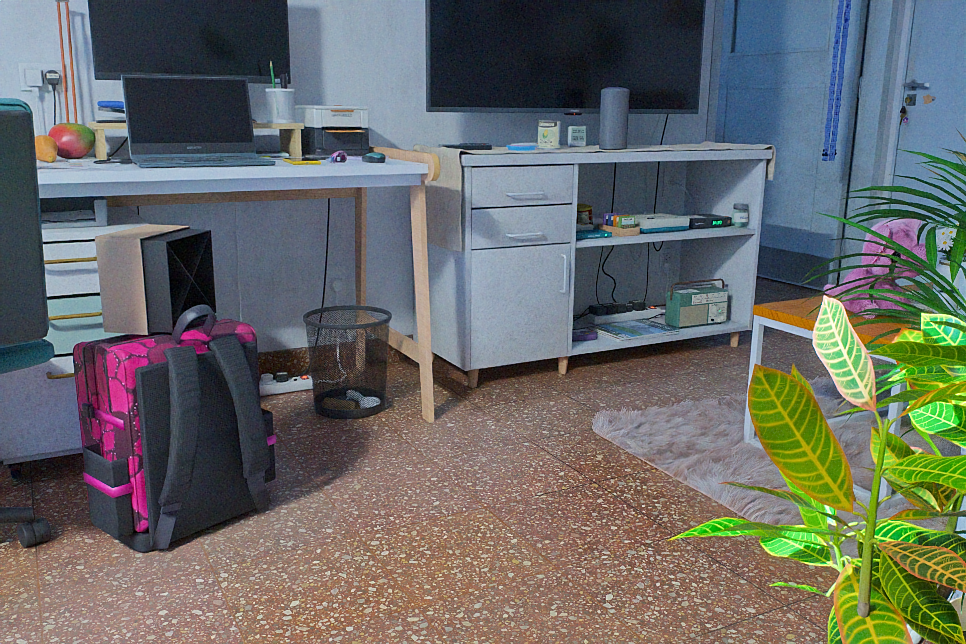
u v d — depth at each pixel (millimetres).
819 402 2639
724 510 1993
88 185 2015
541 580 1689
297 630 1520
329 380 2712
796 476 793
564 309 2917
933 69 3877
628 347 3348
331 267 2953
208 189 2142
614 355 3237
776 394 760
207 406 1793
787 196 4525
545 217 2803
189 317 1718
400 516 1947
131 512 1741
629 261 3549
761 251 4723
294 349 2949
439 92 2785
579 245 2899
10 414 2031
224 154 2358
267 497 1947
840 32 3769
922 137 3958
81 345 1769
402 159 2499
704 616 1575
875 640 818
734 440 2312
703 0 3188
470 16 2778
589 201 3393
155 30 2397
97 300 2066
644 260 3584
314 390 2578
